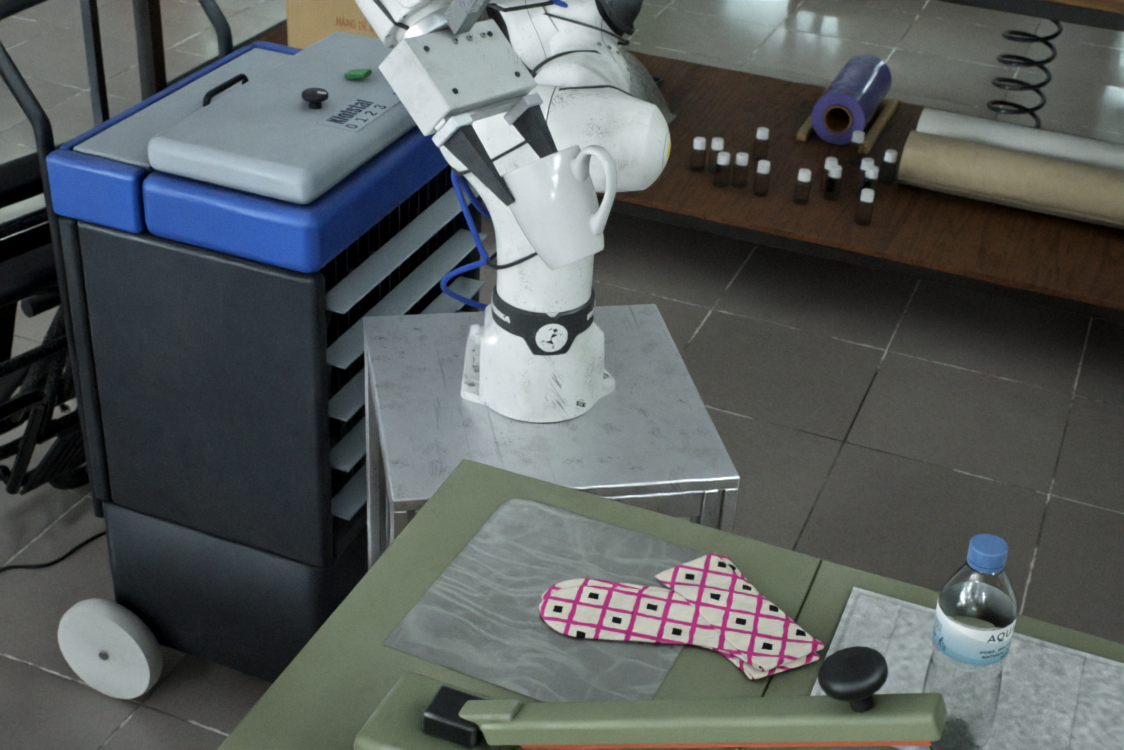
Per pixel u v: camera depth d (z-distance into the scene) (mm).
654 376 1905
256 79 2163
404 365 1895
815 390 3404
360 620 1382
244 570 2280
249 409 2116
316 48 2282
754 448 3195
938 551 2929
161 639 2433
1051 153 3752
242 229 1962
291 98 2110
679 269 3864
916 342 3613
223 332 2065
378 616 1388
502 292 1758
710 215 3594
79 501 2918
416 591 1420
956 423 3320
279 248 1954
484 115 1490
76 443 2634
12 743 2384
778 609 1414
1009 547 2952
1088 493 3122
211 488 2221
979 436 3281
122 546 2360
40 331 3440
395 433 1767
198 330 2081
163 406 2178
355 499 2232
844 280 3862
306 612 2272
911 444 3240
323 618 2275
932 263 3441
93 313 2142
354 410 2123
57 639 2589
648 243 3979
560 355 1774
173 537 2305
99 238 2069
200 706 2474
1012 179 3639
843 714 1005
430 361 1906
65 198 2052
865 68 4093
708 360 3490
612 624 1387
